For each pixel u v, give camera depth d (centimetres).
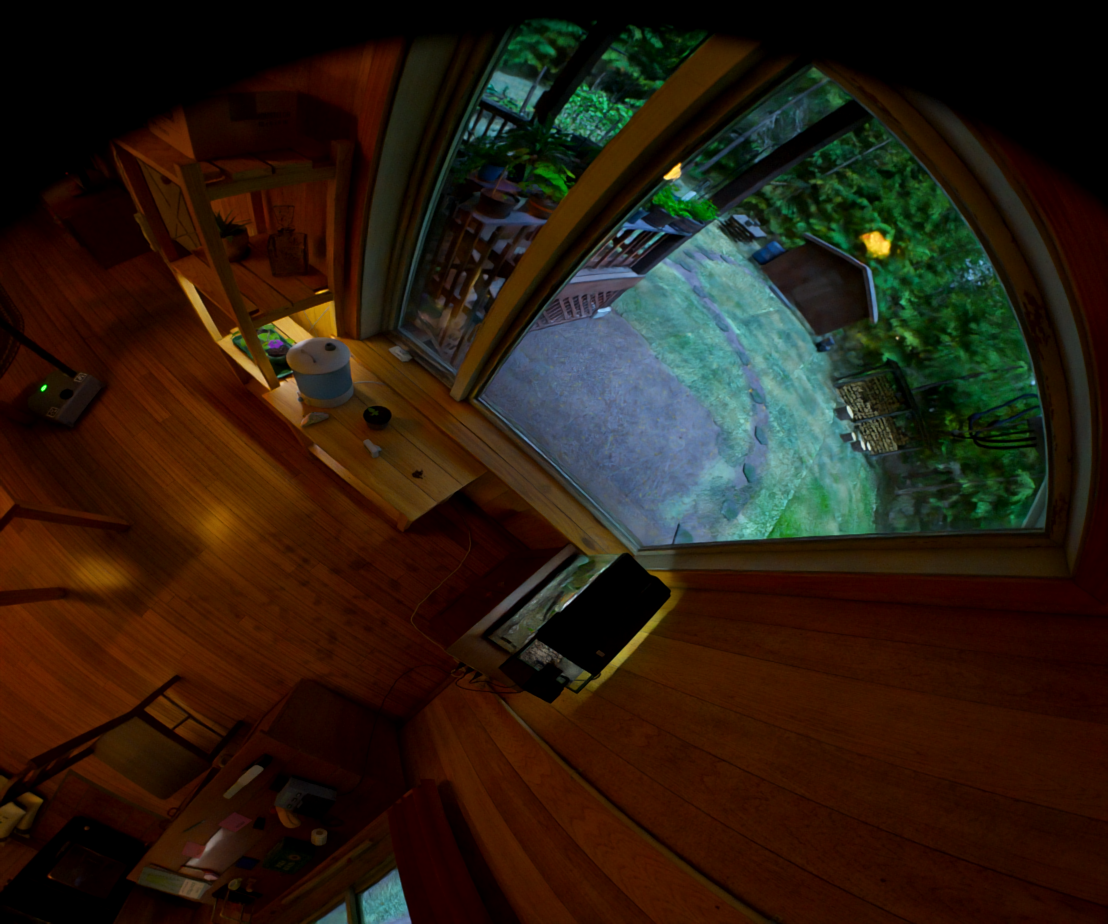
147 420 91.0
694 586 116.8
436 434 105.5
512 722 111.3
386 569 159.9
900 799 30.9
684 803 53.6
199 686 111.9
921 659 47.8
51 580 71.1
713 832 44.6
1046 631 31.4
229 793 63.7
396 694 162.3
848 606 70.4
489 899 48.1
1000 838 15.8
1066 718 20.6
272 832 70.1
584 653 91.0
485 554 184.9
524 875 52.2
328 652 145.9
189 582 111.8
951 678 40.7
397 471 100.5
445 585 175.0
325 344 62.9
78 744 39.9
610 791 65.7
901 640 54.0
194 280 35.6
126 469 89.7
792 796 43.0
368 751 103.7
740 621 91.1
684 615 109.3
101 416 76.2
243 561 125.3
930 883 16.9
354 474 93.9
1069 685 23.1
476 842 67.6
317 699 124.8
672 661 94.3
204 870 51.2
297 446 133.3
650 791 60.5
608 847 51.6
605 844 52.7
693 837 45.5
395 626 162.6
